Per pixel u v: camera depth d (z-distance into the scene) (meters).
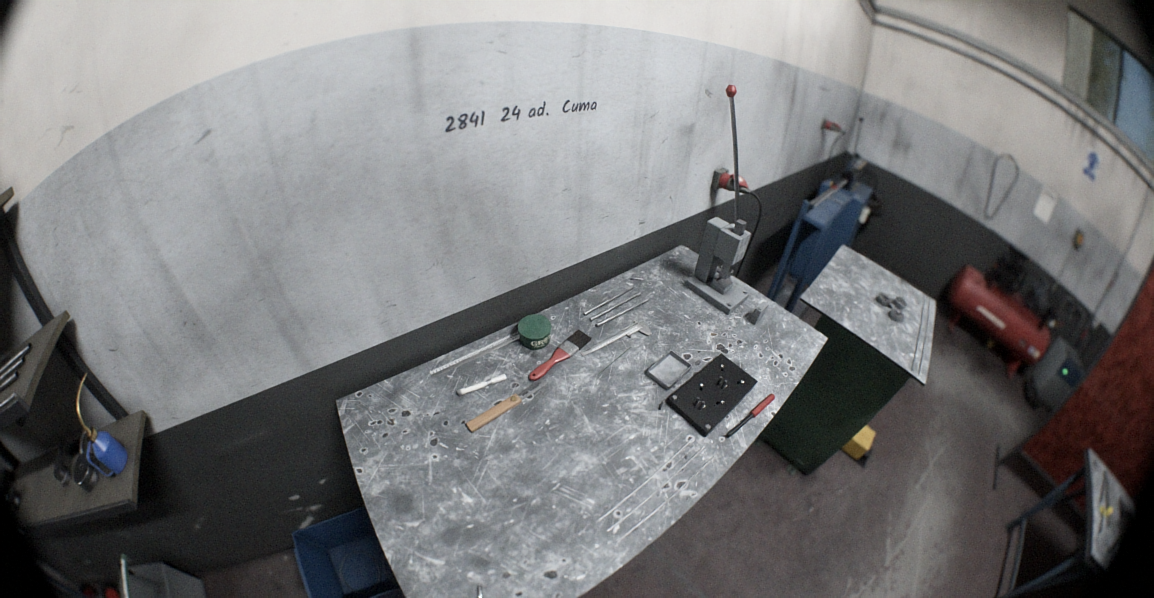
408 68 0.562
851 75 2.190
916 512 0.958
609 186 1.056
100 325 0.260
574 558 0.525
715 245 1.117
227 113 0.377
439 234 0.787
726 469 0.677
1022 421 1.035
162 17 0.197
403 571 0.458
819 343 0.990
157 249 0.355
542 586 0.473
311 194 0.556
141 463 0.358
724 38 1.037
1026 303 1.258
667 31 0.881
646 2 0.788
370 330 0.780
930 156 2.200
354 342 0.763
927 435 1.327
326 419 0.795
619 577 1.042
